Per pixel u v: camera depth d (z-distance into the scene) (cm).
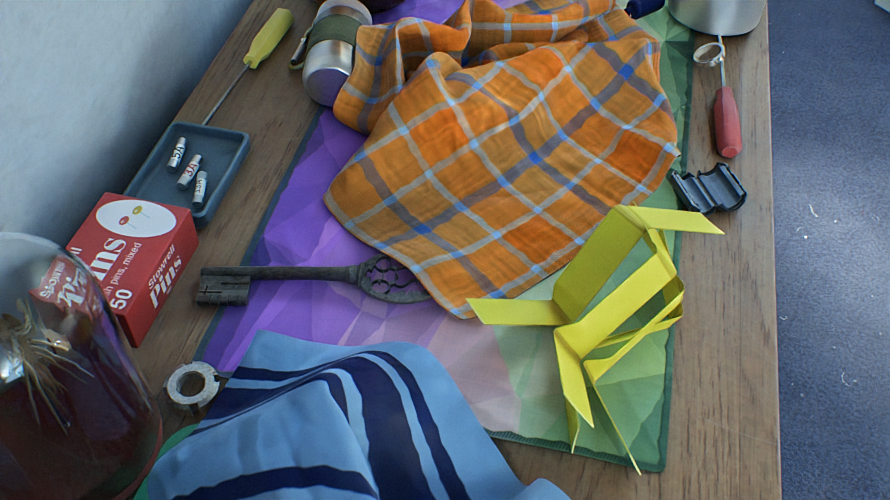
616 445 41.9
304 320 46.3
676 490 40.6
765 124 58.1
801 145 163.3
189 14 60.7
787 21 190.0
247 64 59.4
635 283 42.2
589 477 40.9
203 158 53.9
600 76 57.4
